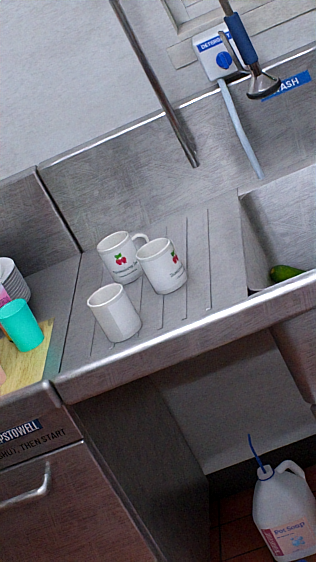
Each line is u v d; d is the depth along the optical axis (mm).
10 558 2549
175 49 2702
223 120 2733
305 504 2868
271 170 2788
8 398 2337
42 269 2922
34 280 2887
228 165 2785
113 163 2788
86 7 2667
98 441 2473
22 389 2336
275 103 2711
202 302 2370
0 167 2854
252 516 3167
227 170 2790
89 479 2443
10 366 2520
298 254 2827
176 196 2824
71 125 2801
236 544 3094
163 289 2471
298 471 2947
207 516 3065
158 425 2966
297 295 2210
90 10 2670
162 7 2663
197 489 3078
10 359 2551
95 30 2692
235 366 3102
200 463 3251
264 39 2693
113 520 2493
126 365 2289
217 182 2805
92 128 2803
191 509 2946
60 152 2833
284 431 3196
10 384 2444
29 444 2405
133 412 2802
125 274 2600
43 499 2471
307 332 2340
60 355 2457
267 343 3068
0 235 2881
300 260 2834
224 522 3200
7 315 2568
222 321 2239
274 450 3218
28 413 2346
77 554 2539
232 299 2322
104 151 2774
